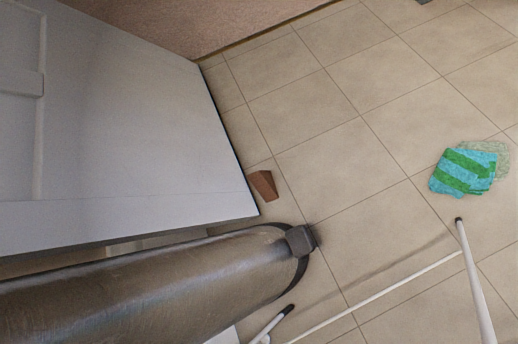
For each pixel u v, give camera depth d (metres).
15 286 0.172
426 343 0.335
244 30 0.672
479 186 0.375
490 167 0.377
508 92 0.482
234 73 0.607
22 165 0.244
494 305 0.342
